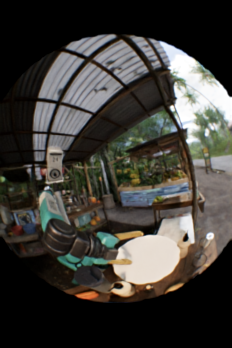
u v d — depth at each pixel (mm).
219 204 739
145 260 173
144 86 664
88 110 893
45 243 73
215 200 978
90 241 140
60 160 501
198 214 1073
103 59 257
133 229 1668
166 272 74
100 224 1701
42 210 164
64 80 356
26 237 380
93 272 104
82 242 119
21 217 1026
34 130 707
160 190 2531
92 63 271
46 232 88
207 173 3123
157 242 258
